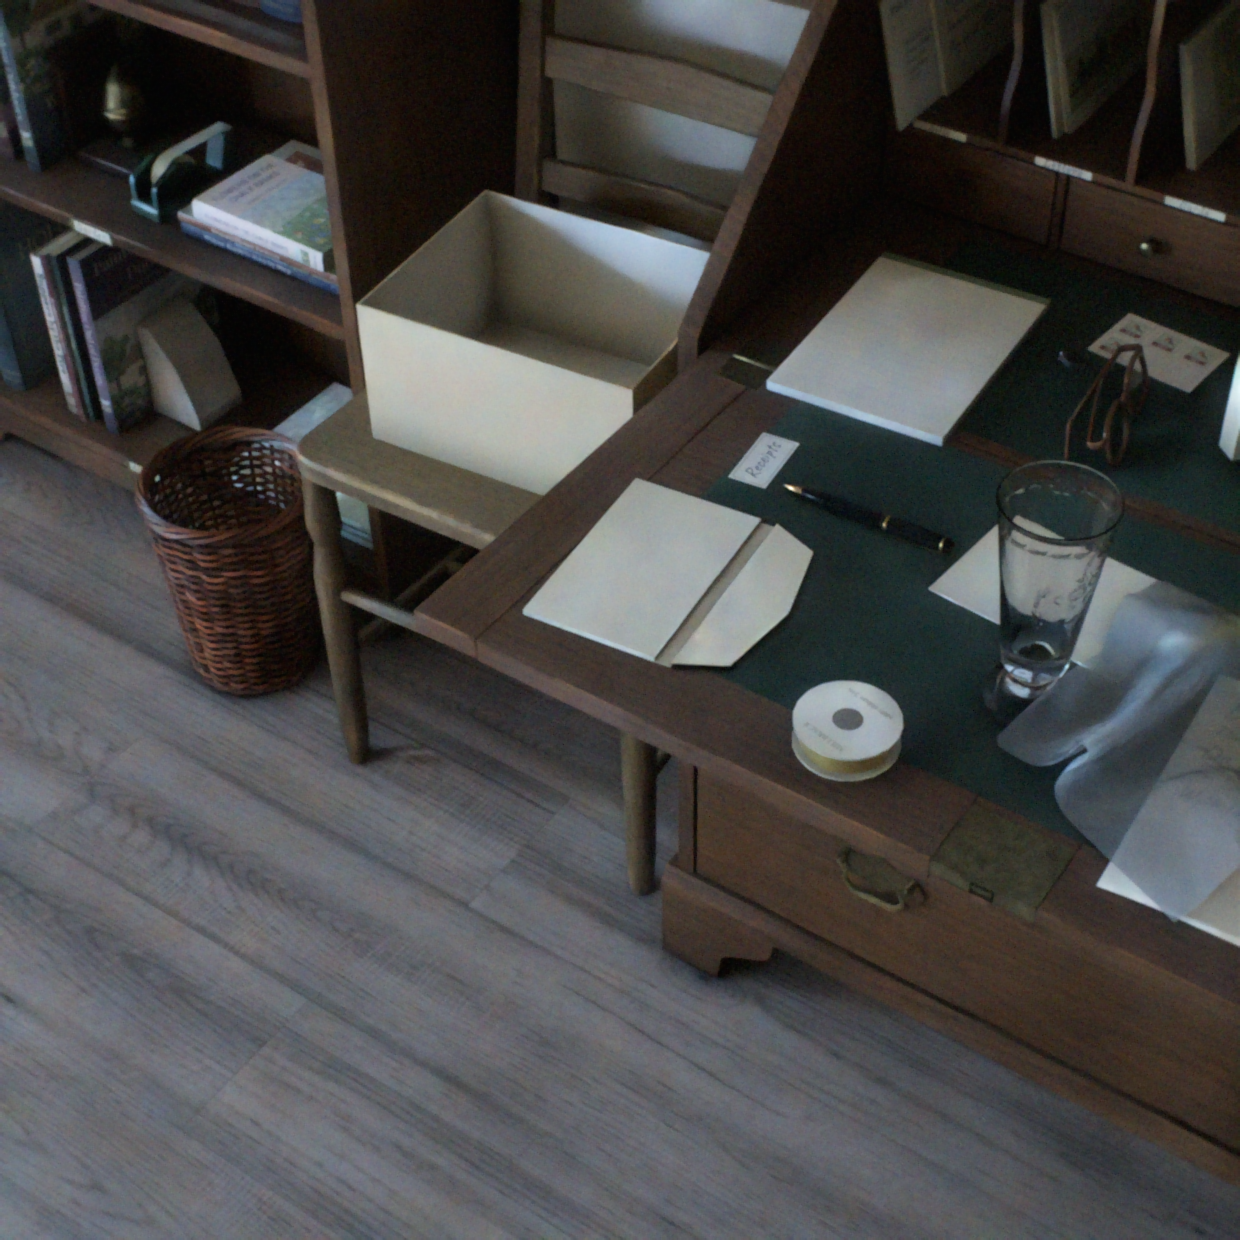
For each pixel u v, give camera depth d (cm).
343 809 234.4
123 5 216.0
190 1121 204.1
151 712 246.5
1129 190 168.4
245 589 234.6
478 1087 206.4
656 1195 197.0
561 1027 211.6
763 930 205.7
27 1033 212.3
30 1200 198.0
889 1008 212.6
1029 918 124.2
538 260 216.6
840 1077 206.5
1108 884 124.6
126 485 272.4
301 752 241.1
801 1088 205.6
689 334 165.4
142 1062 209.4
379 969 217.5
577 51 212.7
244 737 243.1
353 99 208.7
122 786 237.7
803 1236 193.6
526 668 140.0
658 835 230.6
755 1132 202.0
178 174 240.7
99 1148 202.1
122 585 263.5
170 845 230.9
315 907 223.9
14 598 262.0
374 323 199.6
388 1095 205.9
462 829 231.8
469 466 205.6
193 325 269.6
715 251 165.2
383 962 218.2
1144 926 122.3
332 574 219.2
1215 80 169.2
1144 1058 184.1
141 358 269.9
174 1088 207.0
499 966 217.5
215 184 245.7
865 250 176.7
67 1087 207.4
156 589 262.8
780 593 143.8
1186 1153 186.5
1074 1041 188.6
